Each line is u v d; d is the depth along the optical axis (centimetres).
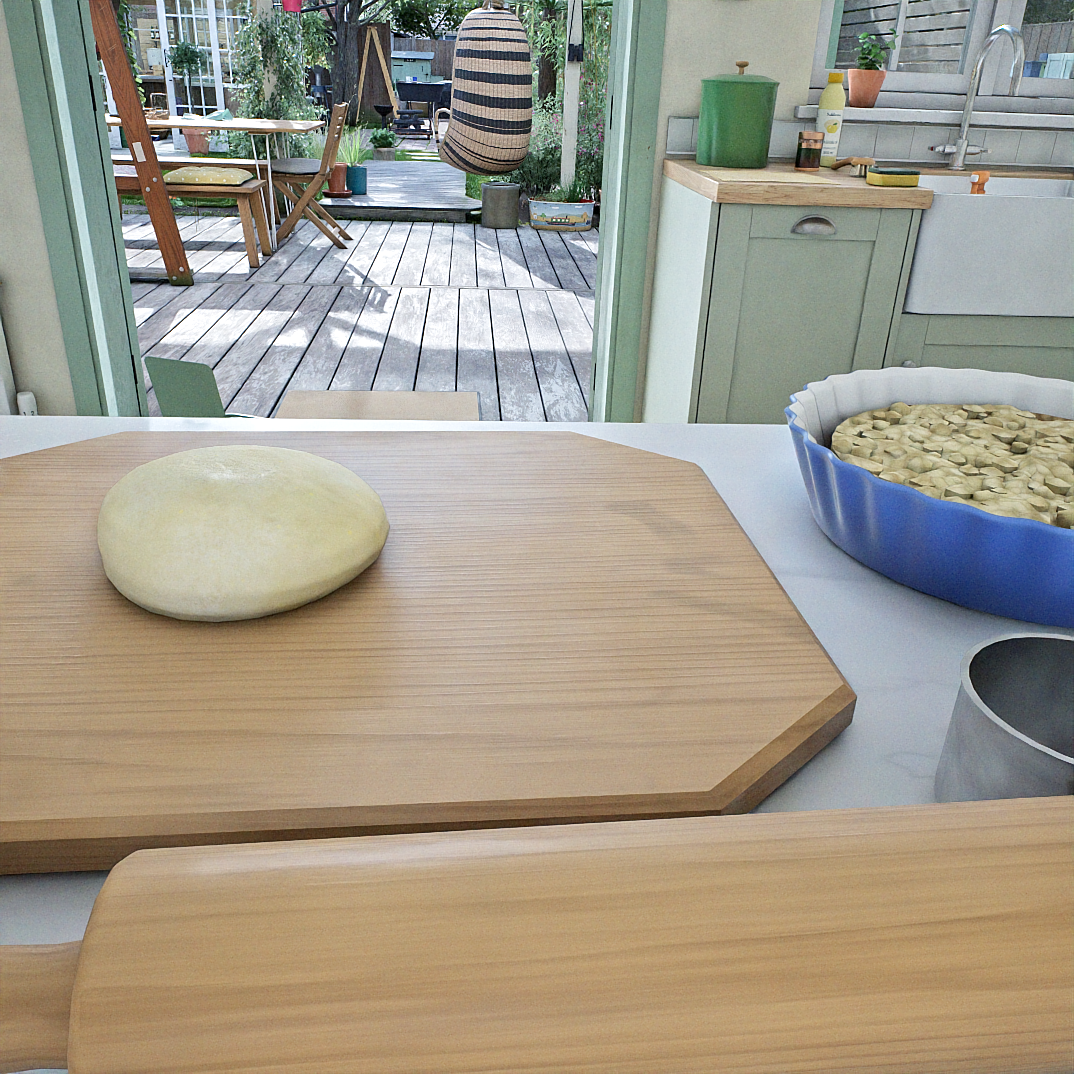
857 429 48.8
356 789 25.9
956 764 27.8
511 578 37.1
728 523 42.4
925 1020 18.0
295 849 19.1
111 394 278.2
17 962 18.2
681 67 246.9
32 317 263.0
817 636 37.5
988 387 54.1
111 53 465.9
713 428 59.3
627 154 255.2
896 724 32.5
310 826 25.1
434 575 37.0
